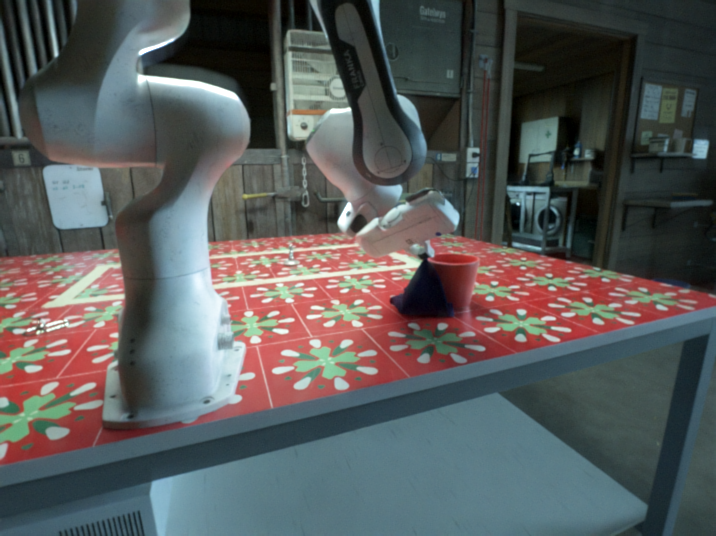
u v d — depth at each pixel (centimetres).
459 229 244.5
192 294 47.5
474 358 53.0
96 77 37.7
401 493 99.6
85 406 42.9
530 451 113.8
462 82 225.0
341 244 147.1
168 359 41.4
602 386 188.6
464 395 53.7
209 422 40.1
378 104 45.2
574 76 506.2
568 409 170.8
